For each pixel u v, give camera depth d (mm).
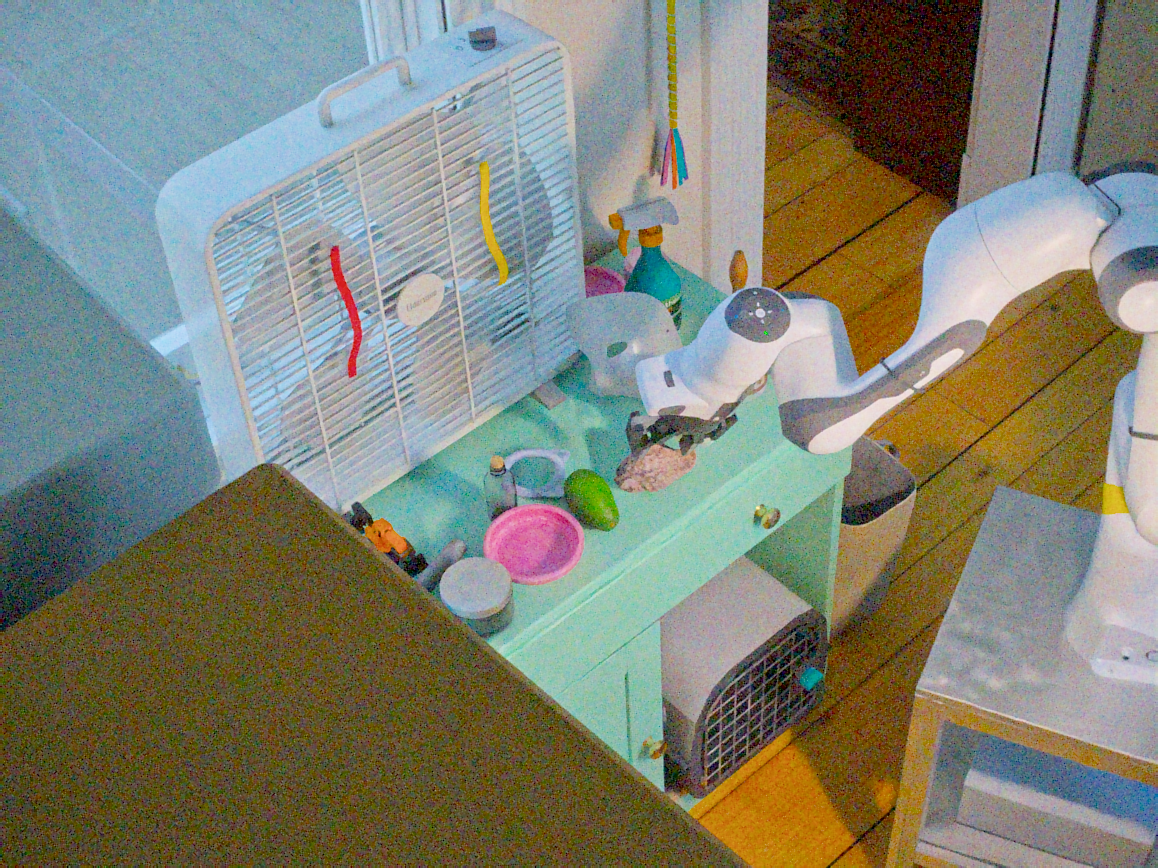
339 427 2157
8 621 396
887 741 2774
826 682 2863
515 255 2176
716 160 2596
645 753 2438
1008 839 2464
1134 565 2079
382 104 1894
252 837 309
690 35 2429
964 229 1785
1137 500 1939
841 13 4267
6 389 396
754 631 2486
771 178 3811
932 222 3680
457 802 312
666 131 2511
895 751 2760
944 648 2245
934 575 3008
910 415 3281
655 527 2156
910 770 2337
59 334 408
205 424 402
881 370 1848
